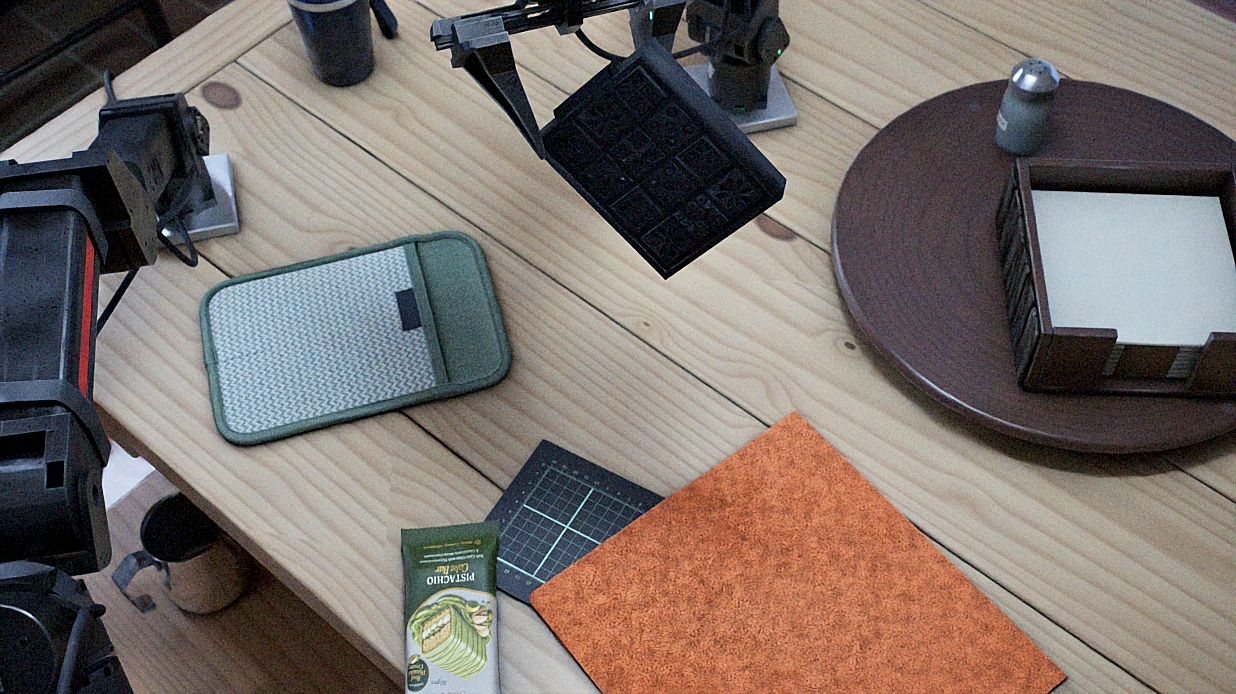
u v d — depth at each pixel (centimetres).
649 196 91.0
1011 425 114.0
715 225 91.1
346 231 132.5
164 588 141.1
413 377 121.1
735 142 88.0
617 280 128.4
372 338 123.3
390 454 118.1
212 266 130.4
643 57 85.3
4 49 261.0
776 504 114.1
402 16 149.9
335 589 110.9
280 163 137.7
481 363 122.3
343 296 126.1
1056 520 113.3
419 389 120.8
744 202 89.8
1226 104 140.1
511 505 114.6
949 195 128.6
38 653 73.7
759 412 119.8
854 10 149.1
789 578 110.2
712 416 119.7
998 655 106.2
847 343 123.9
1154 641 107.0
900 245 125.3
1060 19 147.8
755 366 122.6
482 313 125.6
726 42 129.2
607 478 115.9
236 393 120.7
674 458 117.3
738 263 129.3
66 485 79.3
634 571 110.5
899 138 132.9
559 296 127.5
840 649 106.4
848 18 148.4
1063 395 115.7
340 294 126.3
